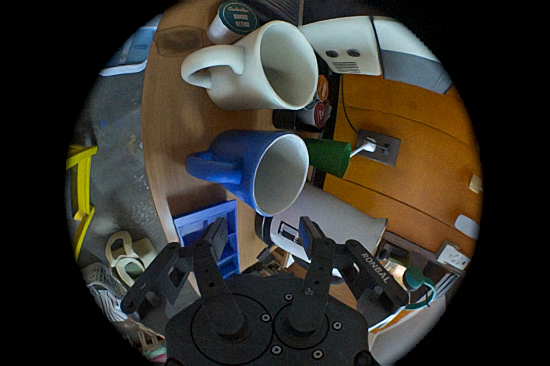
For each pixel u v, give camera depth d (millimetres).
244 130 132
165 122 104
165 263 57
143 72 363
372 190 313
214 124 147
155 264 54
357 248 76
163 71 77
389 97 215
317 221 212
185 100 110
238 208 226
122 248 534
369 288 56
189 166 87
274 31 68
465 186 115
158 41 53
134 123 465
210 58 53
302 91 117
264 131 114
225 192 196
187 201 155
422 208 218
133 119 451
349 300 1418
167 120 105
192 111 121
